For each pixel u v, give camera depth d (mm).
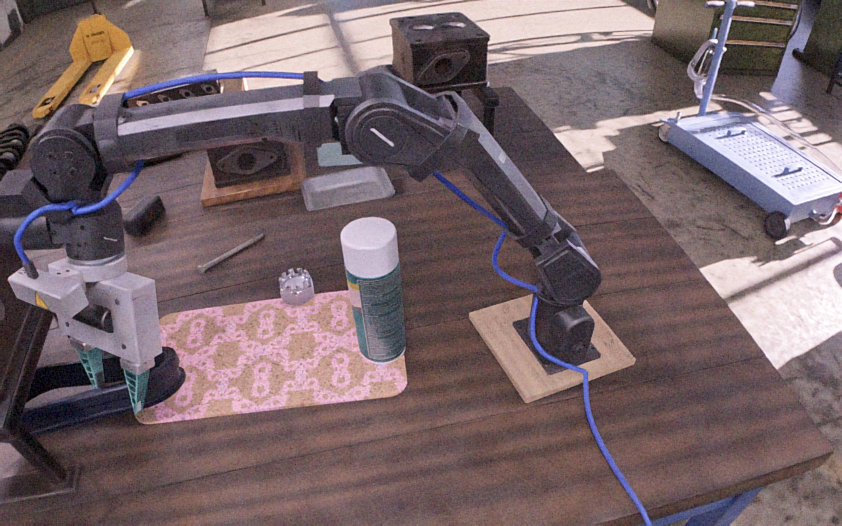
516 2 4526
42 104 3509
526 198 548
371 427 685
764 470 633
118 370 679
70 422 618
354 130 443
